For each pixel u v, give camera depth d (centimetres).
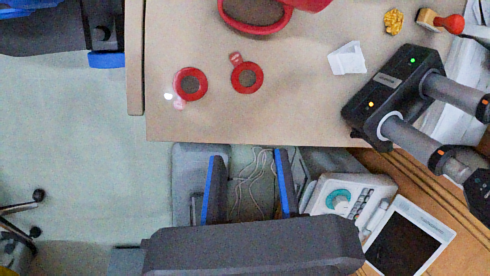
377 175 56.1
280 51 25.2
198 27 22.0
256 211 146.0
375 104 26.8
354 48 26.5
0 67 71.4
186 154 106.1
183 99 24.9
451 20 22.5
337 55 25.8
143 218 126.7
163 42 21.8
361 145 35.6
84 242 125.1
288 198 13.3
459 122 35.4
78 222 117.0
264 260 10.0
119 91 91.0
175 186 114.0
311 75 27.6
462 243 44.0
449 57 31.1
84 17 59.6
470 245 42.0
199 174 113.4
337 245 10.0
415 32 28.0
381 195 53.9
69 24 61.0
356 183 50.9
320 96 29.3
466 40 27.9
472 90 20.4
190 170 110.9
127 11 19.8
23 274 101.9
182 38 22.1
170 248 10.7
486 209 15.0
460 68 29.4
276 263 9.8
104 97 90.4
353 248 10.5
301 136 31.7
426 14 25.0
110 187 111.6
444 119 33.7
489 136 40.2
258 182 134.2
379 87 27.7
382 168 70.9
